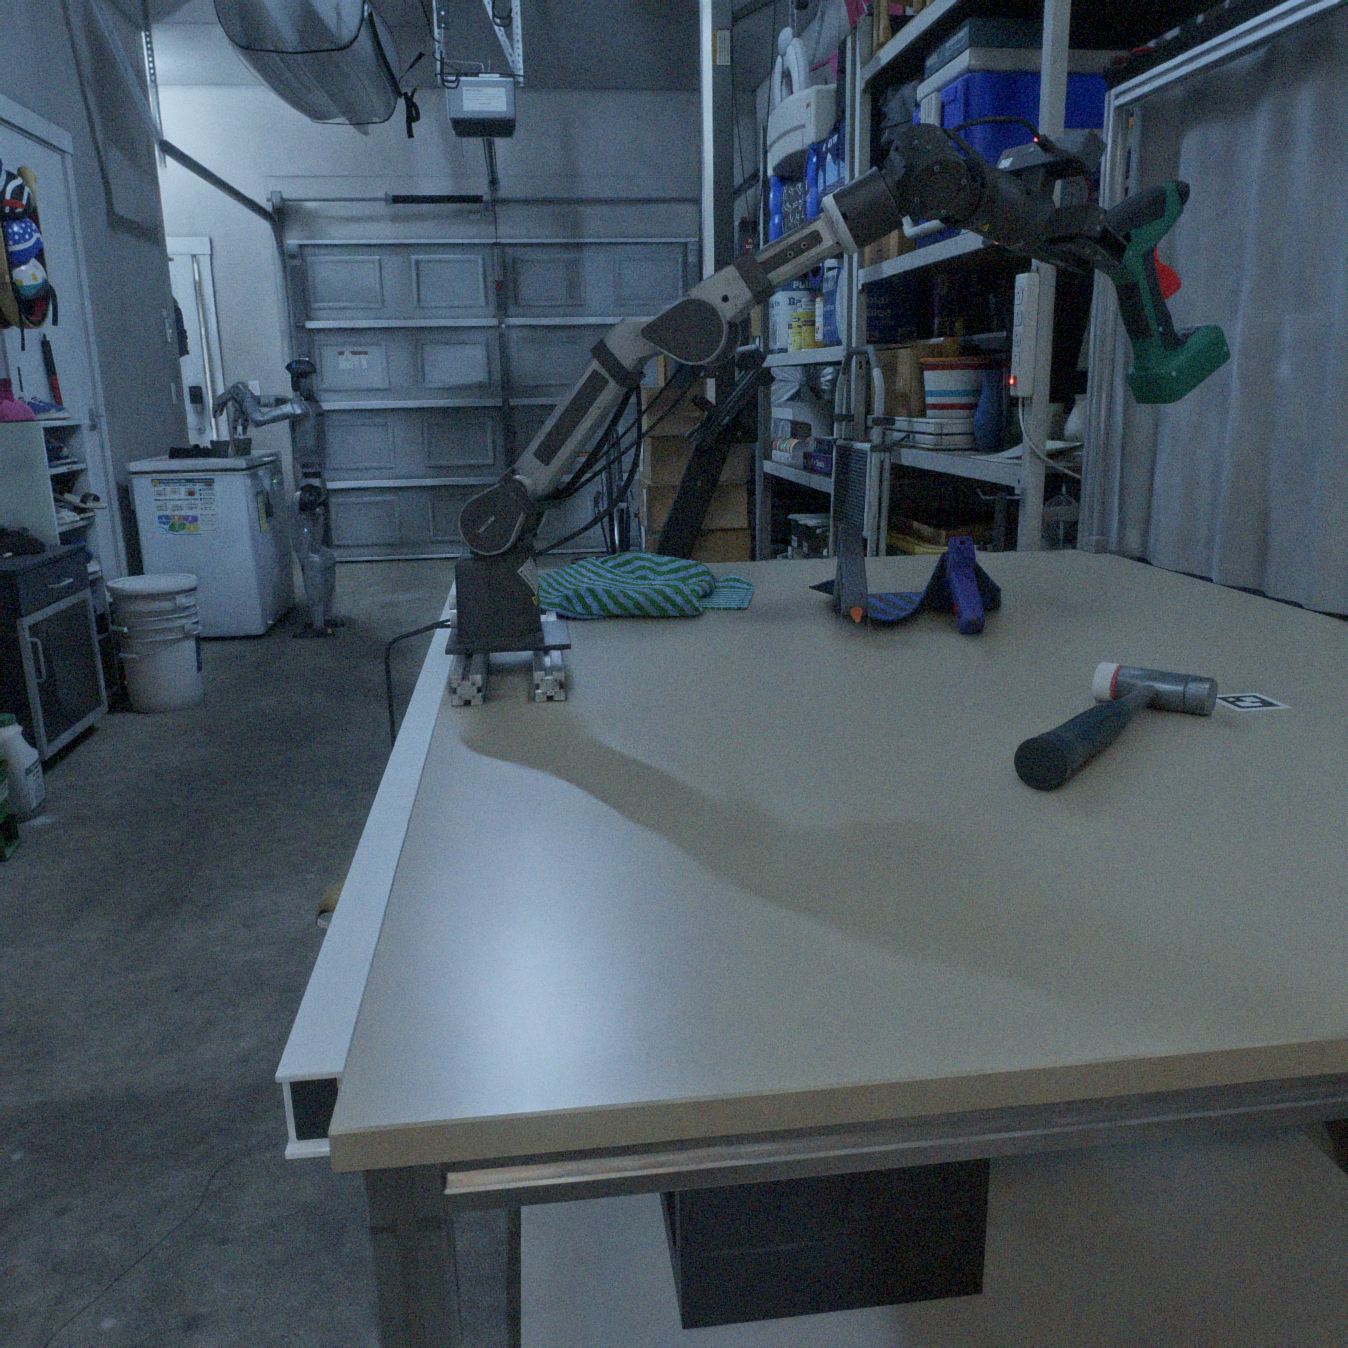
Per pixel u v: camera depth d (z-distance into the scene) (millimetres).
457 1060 524
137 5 5819
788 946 624
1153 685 1040
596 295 7995
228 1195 1740
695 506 3610
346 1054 536
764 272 1081
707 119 3336
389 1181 495
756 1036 539
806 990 579
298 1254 1618
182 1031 2193
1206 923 640
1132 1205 1352
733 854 748
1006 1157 1442
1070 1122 538
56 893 2814
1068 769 840
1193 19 2845
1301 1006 554
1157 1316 1190
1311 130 1450
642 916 663
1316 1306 1197
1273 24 1443
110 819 3301
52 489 4318
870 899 679
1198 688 1018
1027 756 852
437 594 6831
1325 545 1457
